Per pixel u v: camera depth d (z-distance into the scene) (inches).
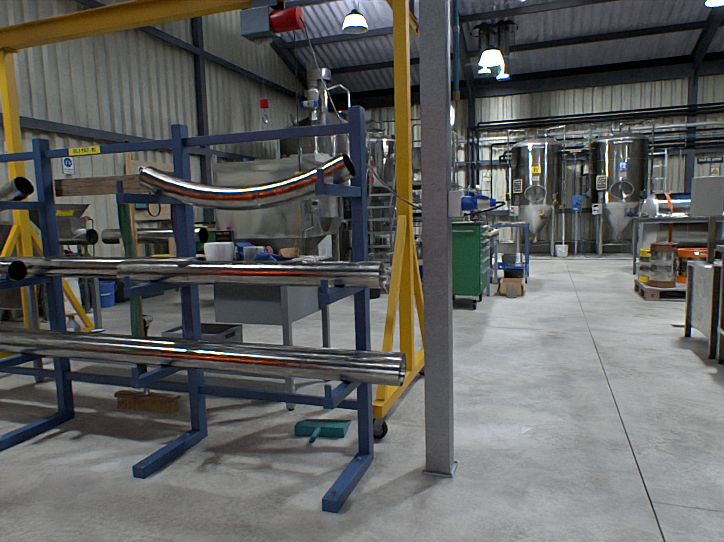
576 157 475.86
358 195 81.42
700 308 152.85
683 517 70.30
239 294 115.69
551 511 72.55
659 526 68.83
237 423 106.57
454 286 221.45
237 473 85.79
